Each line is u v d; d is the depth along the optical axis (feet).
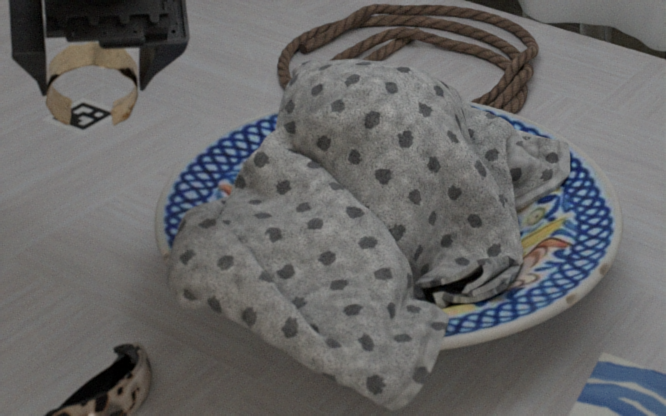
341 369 2.741
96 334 3.167
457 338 2.894
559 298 3.056
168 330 3.195
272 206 3.161
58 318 3.214
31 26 3.023
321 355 2.748
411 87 3.288
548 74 4.527
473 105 3.869
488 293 3.073
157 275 3.390
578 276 3.153
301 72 3.430
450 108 3.341
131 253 3.470
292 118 3.358
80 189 3.733
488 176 3.307
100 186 3.752
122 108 3.305
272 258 2.982
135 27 3.040
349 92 3.242
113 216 3.620
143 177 3.806
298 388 3.032
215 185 3.462
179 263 2.917
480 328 2.947
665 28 4.706
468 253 3.292
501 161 3.525
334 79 3.309
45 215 3.608
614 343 3.237
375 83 3.254
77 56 3.232
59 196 3.695
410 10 4.878
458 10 4.889
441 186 3.253
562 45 4.739
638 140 4.148
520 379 3.099
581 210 3.440
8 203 3.651
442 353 3.170
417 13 4.892
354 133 3.206
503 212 3.304
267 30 4.726
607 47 4.743
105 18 3.025
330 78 3.320
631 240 3.644
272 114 3.759
